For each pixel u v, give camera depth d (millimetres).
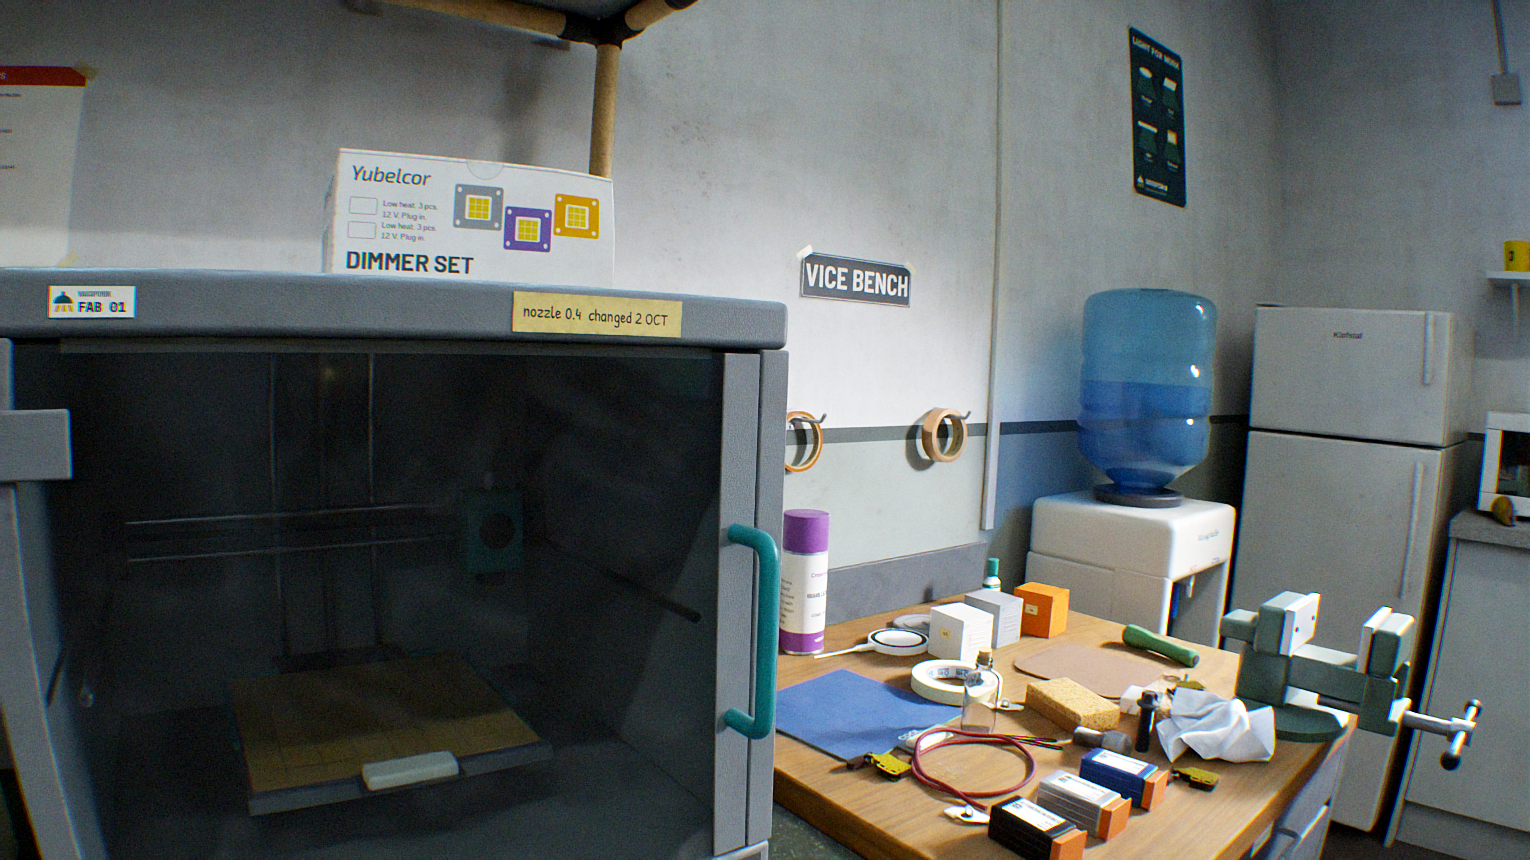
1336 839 1880
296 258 828
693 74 1121
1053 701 951
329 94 826
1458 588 1708
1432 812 1758
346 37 828
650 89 1082
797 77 1234
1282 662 909
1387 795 1915
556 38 989
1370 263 2333
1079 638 1263
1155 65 1934
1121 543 1487
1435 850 1733
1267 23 2456
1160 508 1535
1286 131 2519
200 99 737
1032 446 1697
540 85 985
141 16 678
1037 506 1634
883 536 1441
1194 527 1456
